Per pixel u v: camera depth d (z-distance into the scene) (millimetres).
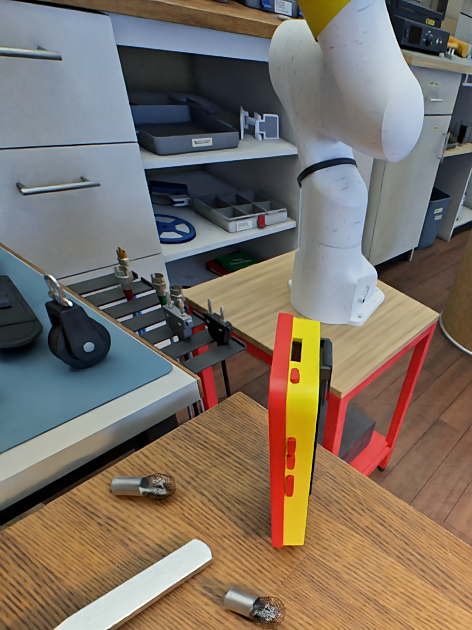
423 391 1694
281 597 305
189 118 1232
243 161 1509
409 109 517
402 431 1510
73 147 843
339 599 316
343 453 1046
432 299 2224
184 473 348
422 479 1388
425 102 1690
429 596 337
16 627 252
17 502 346
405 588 336
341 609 311
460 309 1881
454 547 374
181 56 1345
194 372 428
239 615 289
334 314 770
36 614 258
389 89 498
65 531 294
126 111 885
